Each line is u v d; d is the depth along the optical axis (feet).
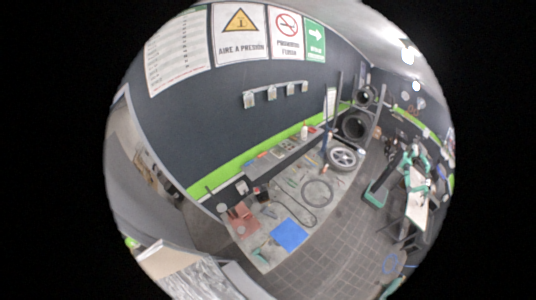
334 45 2.591
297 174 4.067
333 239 4.434
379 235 3.838
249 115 2.277
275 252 2.291
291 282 3.072
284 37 1.613
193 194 2.129
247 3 0.615
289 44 1.799
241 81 1.759
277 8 0.949
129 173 1.803
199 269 1.782
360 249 3.661
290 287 2.864
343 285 2.420
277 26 1.337
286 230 2.712
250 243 2.470
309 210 3.091
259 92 2.135
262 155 2.946
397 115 7.074
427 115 3.855
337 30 2.009
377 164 7.540
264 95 2.251
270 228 2.784
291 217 2.987
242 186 2.989
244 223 2.856
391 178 6.342
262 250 2.334
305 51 2.164
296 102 2.993
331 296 2.086
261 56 1.666
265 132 2.816
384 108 8.038
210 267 1.942
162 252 0.983
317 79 3.043
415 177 3.303
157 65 0.567
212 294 1.184
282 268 3.657
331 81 3.589
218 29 0.841
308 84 2.917
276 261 2.108
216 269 1.937
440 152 3.166
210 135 1.900
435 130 3.361
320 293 2.379
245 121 2.286
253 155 2.918
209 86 1.433
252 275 3.356
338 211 5.496
